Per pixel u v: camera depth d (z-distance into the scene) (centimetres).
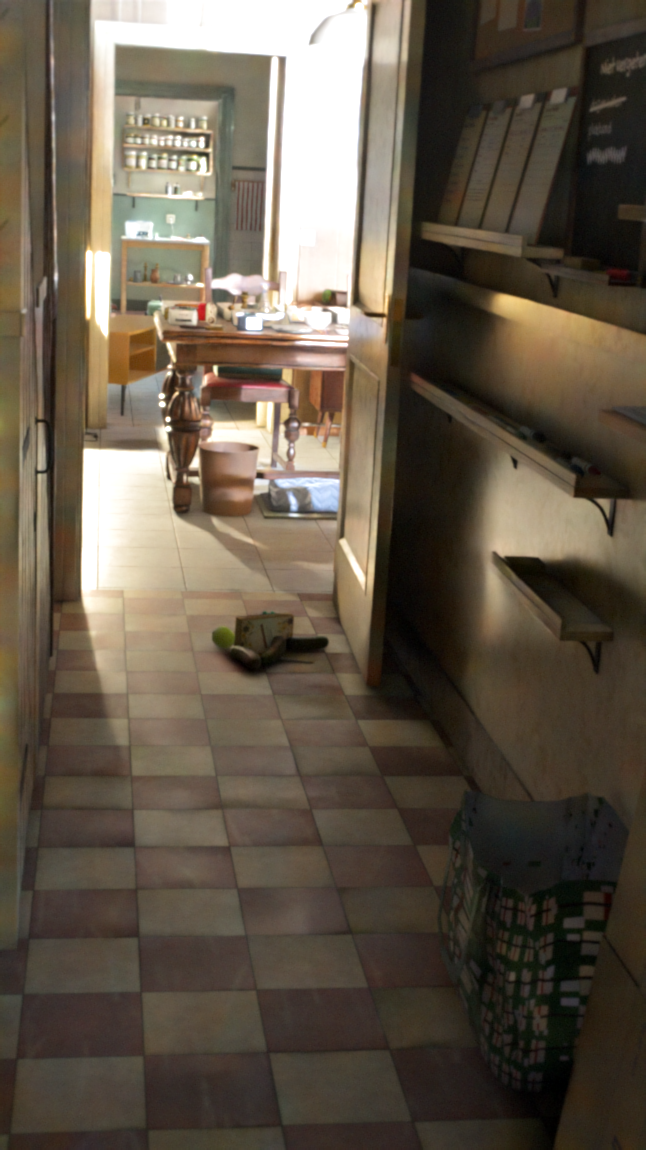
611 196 278.7
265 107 1270.3
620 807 270.1
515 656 339.5
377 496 422.4
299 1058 247.5
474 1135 229.7
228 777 363.3
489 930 244.8
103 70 810.6
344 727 401.6
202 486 651.9
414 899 305.6
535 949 235.1
